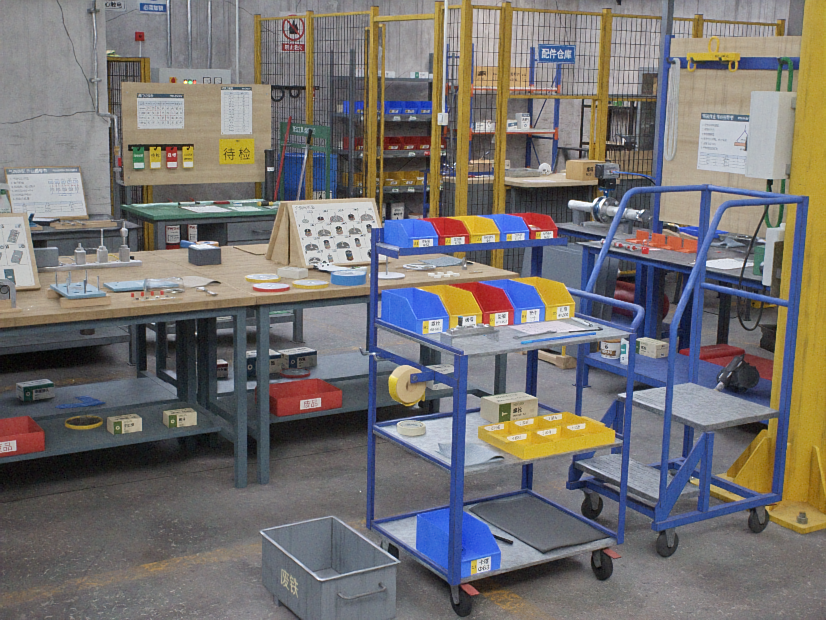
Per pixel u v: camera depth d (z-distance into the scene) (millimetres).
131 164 7118
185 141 7272
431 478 4948
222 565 4030
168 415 4816
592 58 13119
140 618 3628
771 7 10934
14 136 6782
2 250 4620
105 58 6977
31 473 4896
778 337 4686
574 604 3794
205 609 3699
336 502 4646
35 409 5046
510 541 3910
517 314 3922
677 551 4240
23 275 4626
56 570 3960
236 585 3877
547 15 13042
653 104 12057
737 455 5346
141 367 5729
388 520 4084
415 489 4812
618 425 4542
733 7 11323
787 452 4660
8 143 6771
